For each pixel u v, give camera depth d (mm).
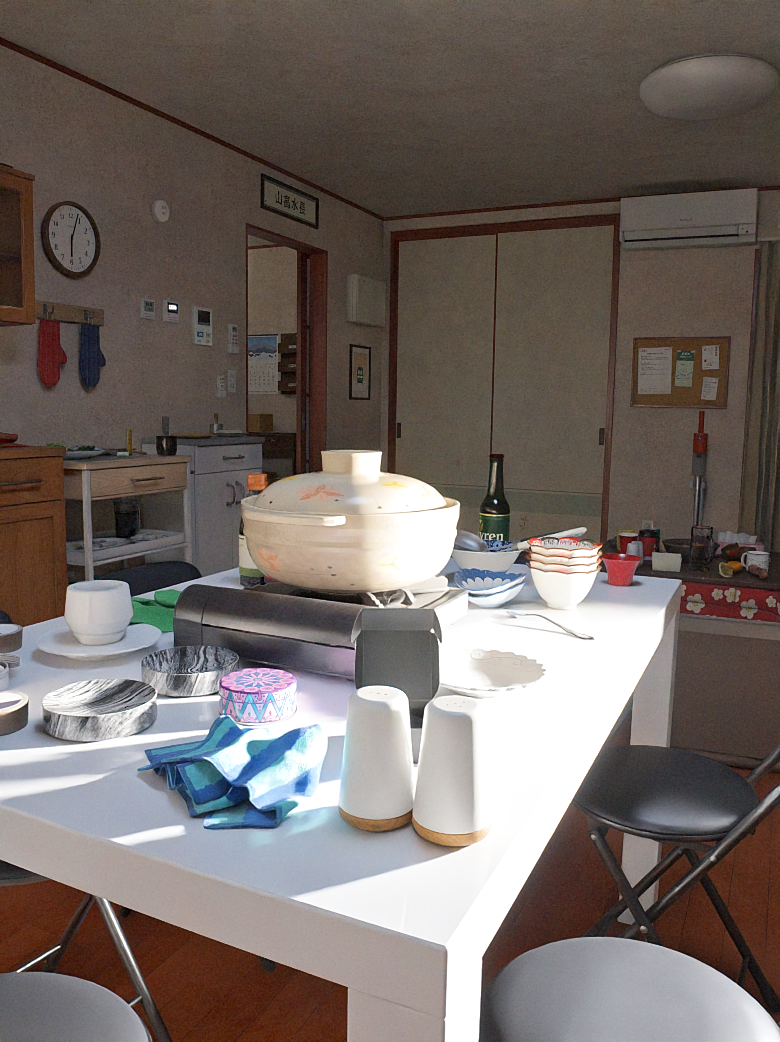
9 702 790
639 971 822
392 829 612
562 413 5589
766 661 2151
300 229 4992
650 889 1586
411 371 6068
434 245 5879
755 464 4968
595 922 1625
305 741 683
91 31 2968
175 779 654
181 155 3980
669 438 5298
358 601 1090
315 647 952
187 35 3010
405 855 580
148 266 3839
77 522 3563
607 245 5332
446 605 1149
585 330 5458
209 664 947
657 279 5215
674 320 5201
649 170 4642
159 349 3952
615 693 950
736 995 793
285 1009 1370
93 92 3445
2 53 3024
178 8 2796
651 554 3519
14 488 2773
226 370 4440
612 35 2954
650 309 5256
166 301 3935
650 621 1246
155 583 1682
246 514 1025
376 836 606
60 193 3337
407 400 6108
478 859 576
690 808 1181
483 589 1360
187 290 4102
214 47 3116
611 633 1175
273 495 1069
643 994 786
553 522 5703
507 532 1632
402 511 1032
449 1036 493
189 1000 1385
